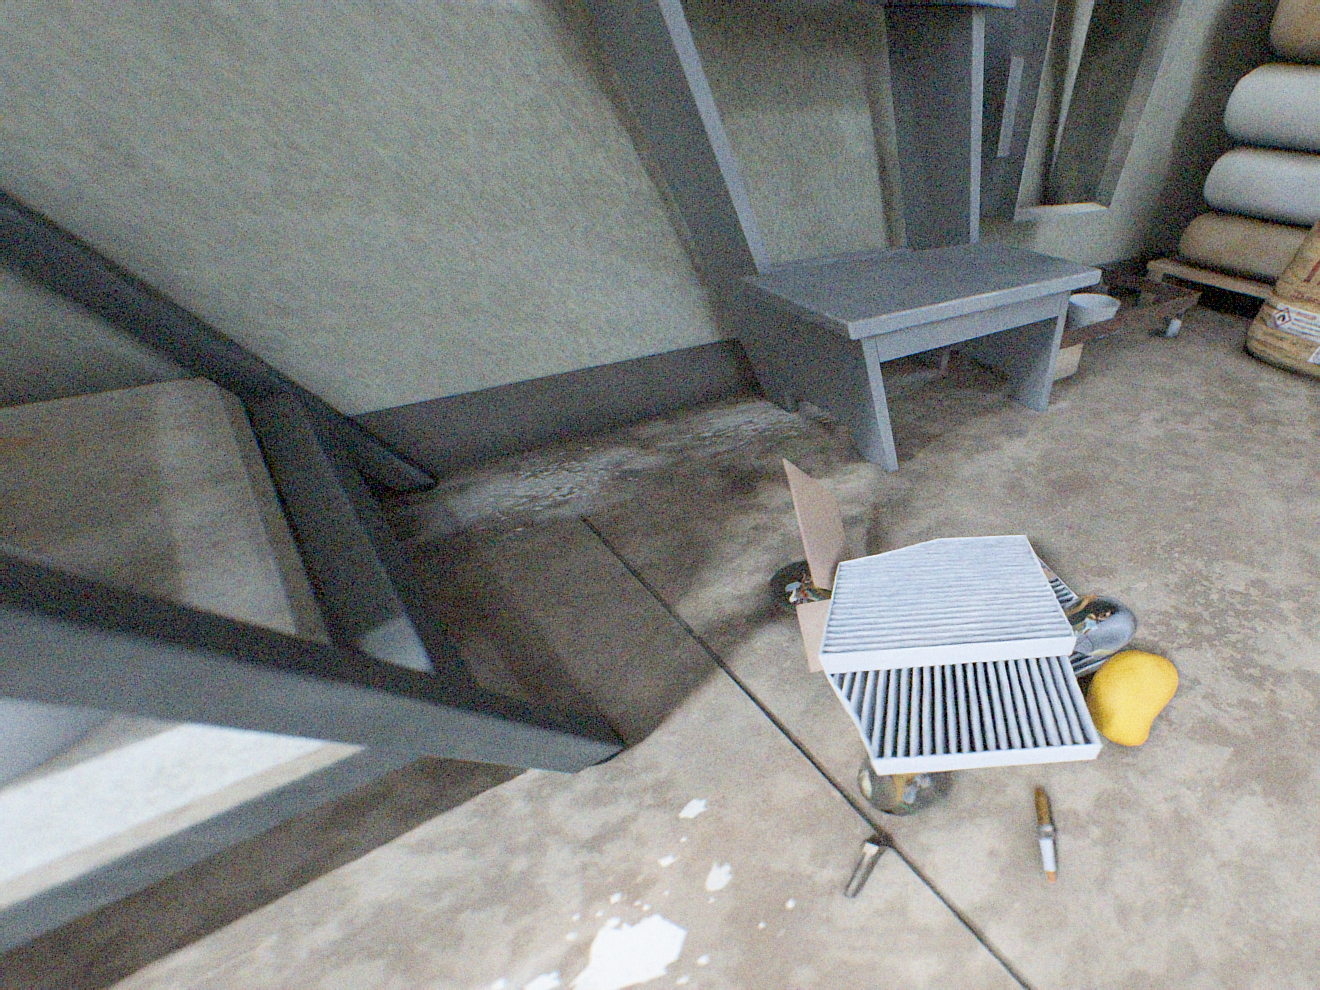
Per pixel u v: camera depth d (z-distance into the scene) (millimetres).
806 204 659
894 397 815
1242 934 322
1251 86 846
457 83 422
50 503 317
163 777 208
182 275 407
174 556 292
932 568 446
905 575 438
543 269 542
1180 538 600
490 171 469
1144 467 707
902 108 589
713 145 424
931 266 573
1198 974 306
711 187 468
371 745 233
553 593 489
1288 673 469
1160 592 535
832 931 312
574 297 577
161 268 398
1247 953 315
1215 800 382
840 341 509
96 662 151
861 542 565
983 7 475
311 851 327
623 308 615
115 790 203
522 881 321
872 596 409
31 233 333
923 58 532
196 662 167
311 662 200
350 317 480
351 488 380
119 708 163
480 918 307
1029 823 363
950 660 363
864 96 612
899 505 616
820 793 370
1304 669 473
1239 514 640
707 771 377
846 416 628
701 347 706
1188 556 578
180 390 420
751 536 562
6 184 339
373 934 299
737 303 608
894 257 591
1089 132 759
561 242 536
